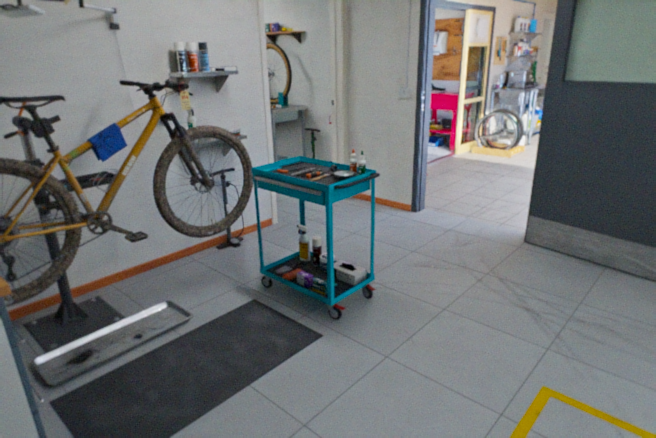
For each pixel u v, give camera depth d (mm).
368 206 4648
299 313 2761
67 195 2270
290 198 4965
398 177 4471
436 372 2227
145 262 3341
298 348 2425
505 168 6002
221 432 1902
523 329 2552
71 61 2699
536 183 3494
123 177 2464
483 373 2212
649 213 2950
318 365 2297
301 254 3148
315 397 2083
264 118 3882
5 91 2492
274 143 5338
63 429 1937
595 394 2062
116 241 3145
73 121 2778
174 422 1953
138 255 3291
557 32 3121
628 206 3036
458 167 6110
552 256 3437
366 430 1895
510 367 2250
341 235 3926
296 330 2583
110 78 2883
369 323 2642
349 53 4467
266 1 5578
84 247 2992
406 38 4003
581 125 3143
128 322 2692
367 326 2614
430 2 3809
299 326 2620
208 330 2603
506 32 7098
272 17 5583
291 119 5529
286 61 5291
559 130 3266
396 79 4185
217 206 3717
